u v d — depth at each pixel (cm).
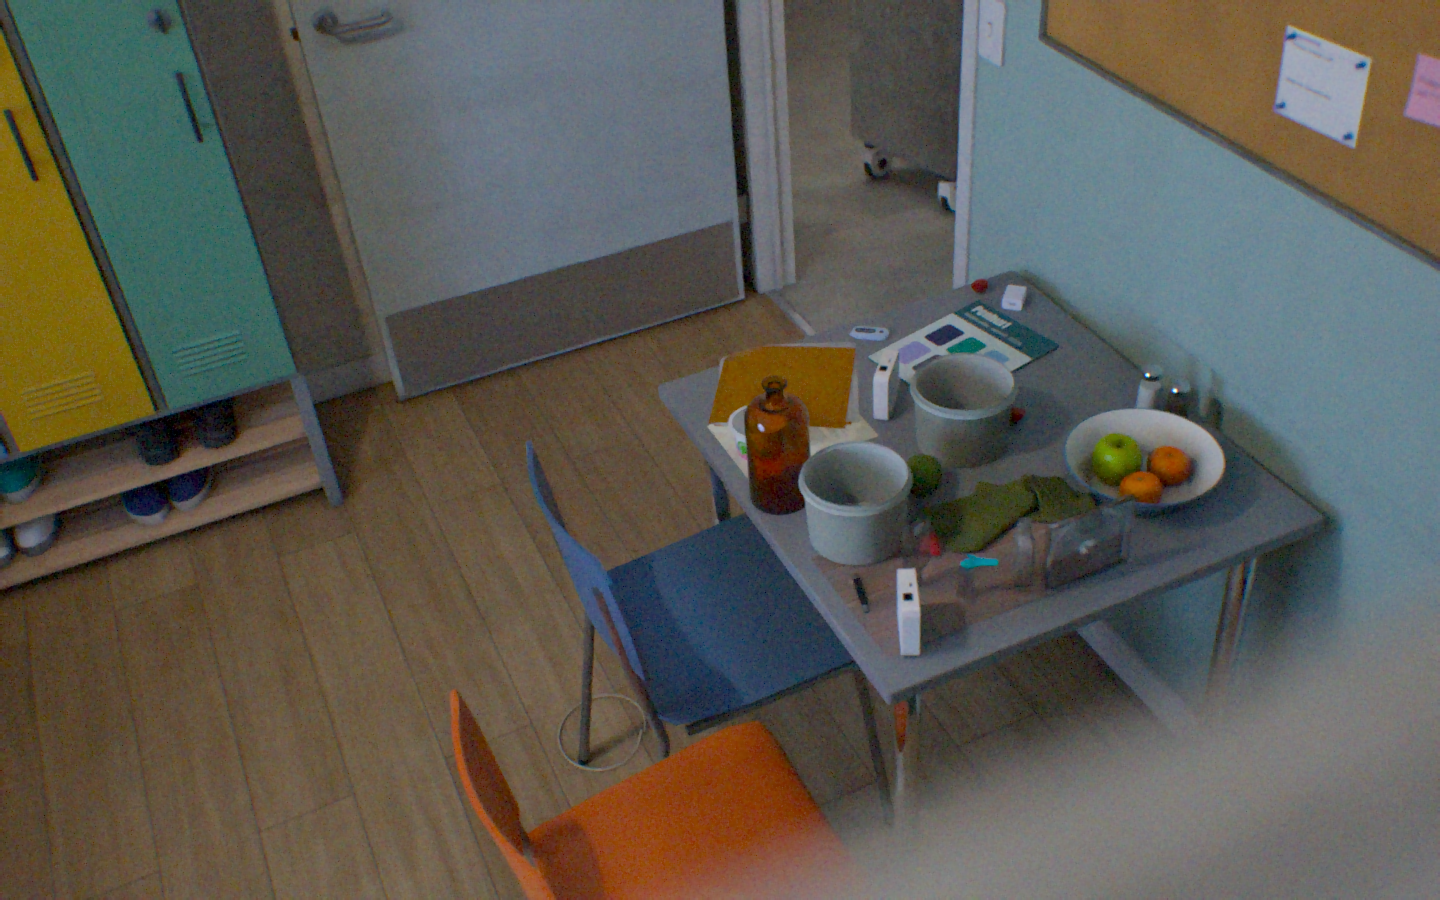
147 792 284.9
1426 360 191.5
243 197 298.2
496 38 336.9
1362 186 190.5
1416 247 185.3
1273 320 216.3
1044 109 253.6
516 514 342.5
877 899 12.3
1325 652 14.2
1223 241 221.0
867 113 441.2
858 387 248.0
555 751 285.2
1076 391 242.8
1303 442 218.8
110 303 296.9
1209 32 207.9
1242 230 216.3
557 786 278.4
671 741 285.0
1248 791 12.9
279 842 273.2
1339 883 12.2
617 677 299.3
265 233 353.4
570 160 361.9
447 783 281.0
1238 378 228.0
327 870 267.4
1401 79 179.3
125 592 330.7
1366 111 186.0
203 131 285.8
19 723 301.6
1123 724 281.0
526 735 288.9
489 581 324.9
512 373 388.6
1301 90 194.8
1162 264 236.6
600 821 215.1
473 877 263.8
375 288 359.6
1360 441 207.6
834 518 207.6
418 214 353.3
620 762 281.3
